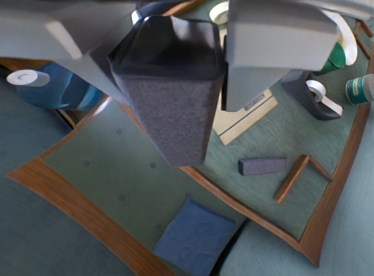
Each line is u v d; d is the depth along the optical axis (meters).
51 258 0.335
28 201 0.368
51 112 0.609
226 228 0.427
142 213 0.384
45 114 0.585
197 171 0.236
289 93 0.364
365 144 0.394
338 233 0.279
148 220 0.383
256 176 0.284
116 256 0.398
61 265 0.337
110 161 0.398
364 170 0.338
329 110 0.335
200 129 0.053
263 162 0.268
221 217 0.441
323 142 0.360
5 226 0.332
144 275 0.367
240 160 0.273
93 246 0.381
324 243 0.283
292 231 0.269
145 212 0.387
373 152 0.353
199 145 0.067
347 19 0.584
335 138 0.378
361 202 0.289
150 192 0.413
